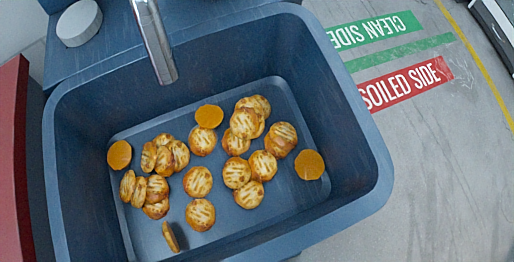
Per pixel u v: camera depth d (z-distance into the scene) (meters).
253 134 0.411
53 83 0.314
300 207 0.405
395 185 1.182
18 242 0.224
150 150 0.393
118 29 0.345
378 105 1.317
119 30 0.345
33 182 0.295
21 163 0.272
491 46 1.550
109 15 0.355
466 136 1.283
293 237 0.264
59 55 0.330
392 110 1.312
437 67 1.428
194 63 0.378
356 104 0.316
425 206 1.150
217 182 0.415
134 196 0.378
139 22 0.157
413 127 1.285
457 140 1.272
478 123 1.316
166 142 0.424
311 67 0.378
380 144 0.300
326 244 1.089
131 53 0.331
